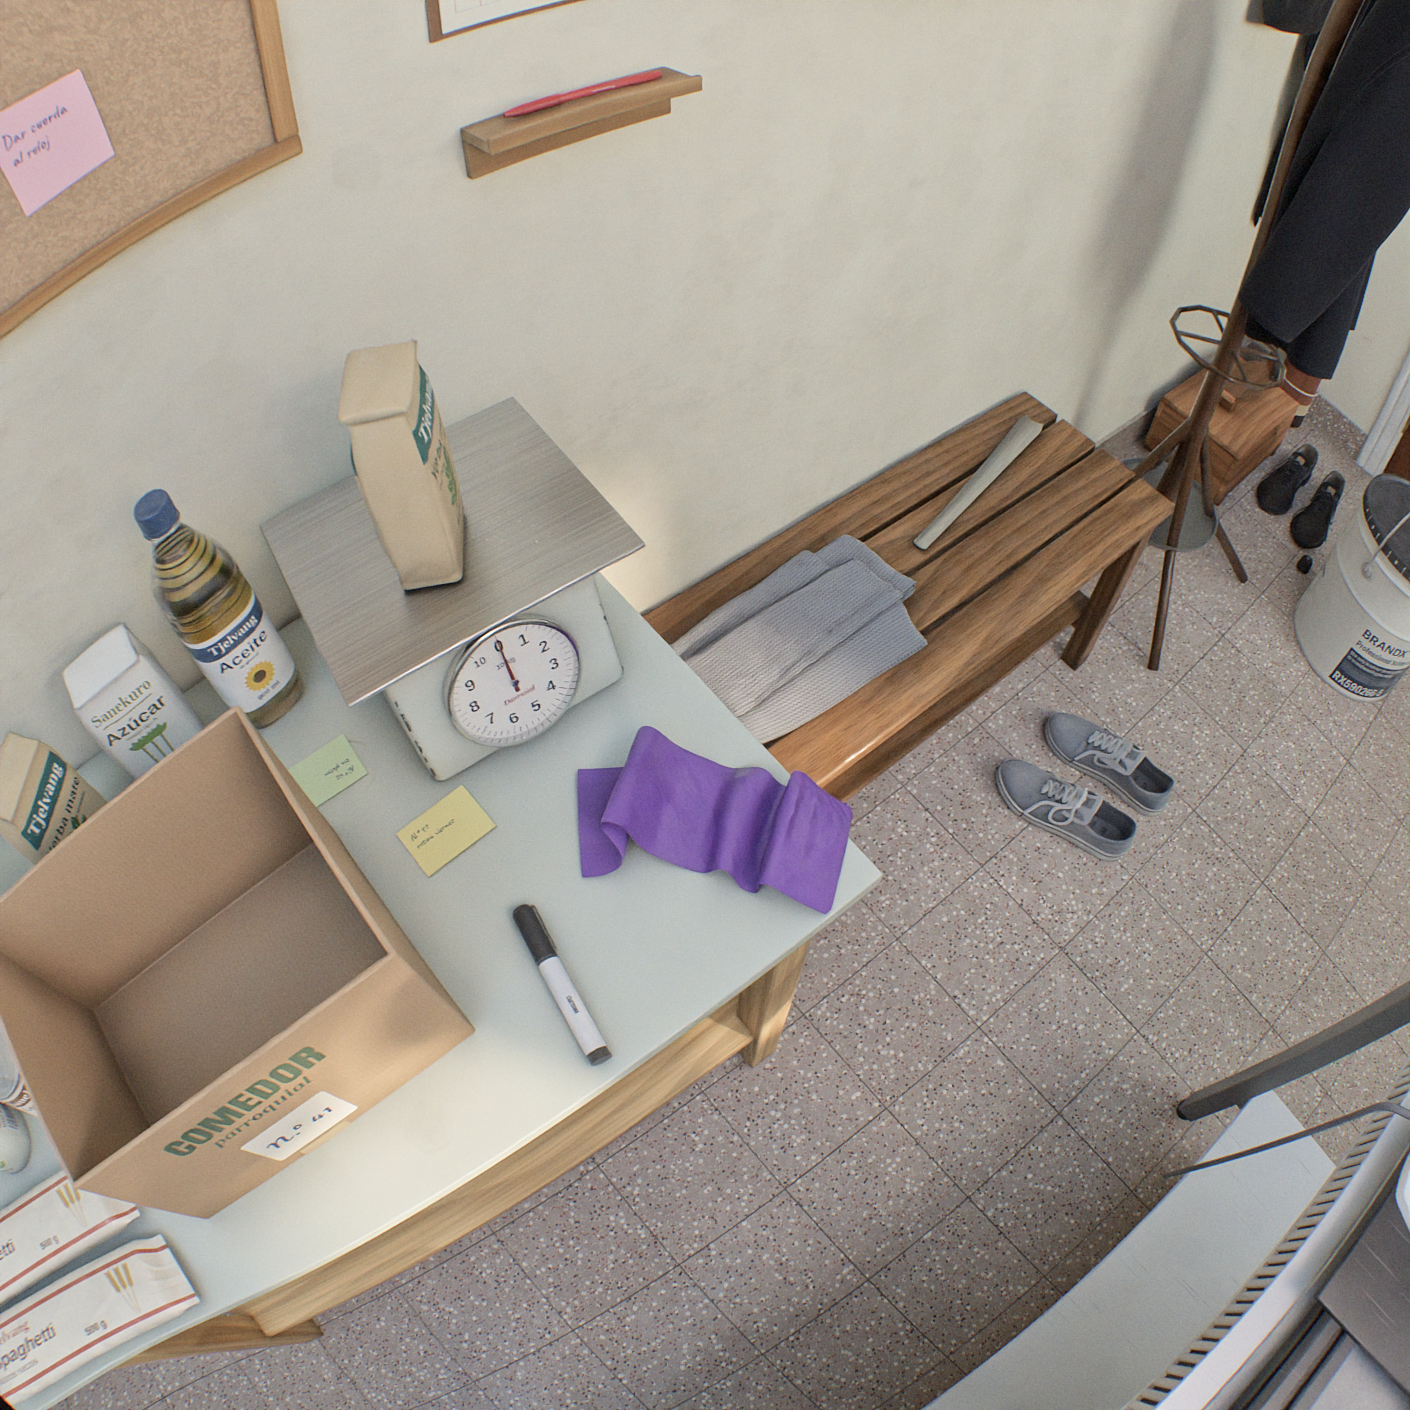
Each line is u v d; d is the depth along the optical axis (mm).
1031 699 1738
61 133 390
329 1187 600
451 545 658
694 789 771
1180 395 1968
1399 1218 415
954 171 1031
